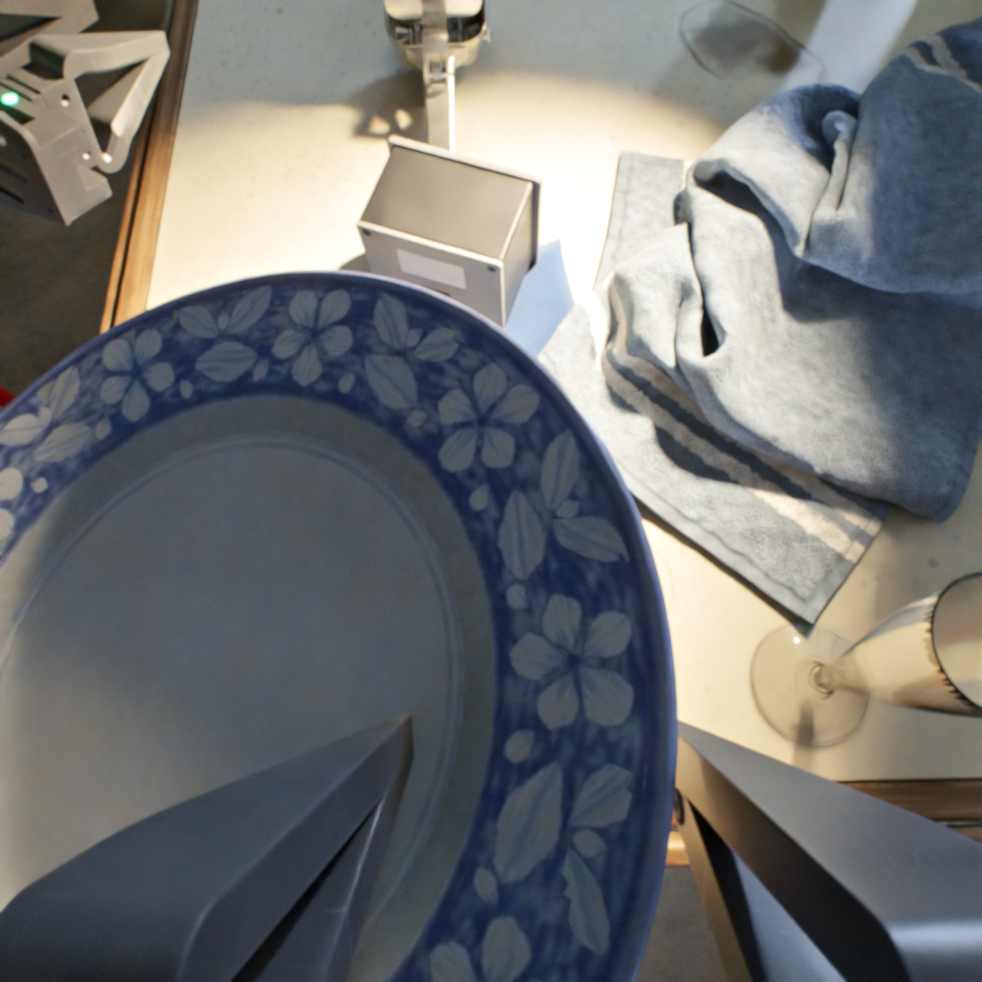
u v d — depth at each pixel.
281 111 0.557
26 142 0.265
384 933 0.128
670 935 1.011
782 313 0.482
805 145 0.509
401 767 0.131
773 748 0.394
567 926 0.113
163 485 0.188
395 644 0.151
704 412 0.438
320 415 0.175
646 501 0.437
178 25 0.591
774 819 0.085
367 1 0.597
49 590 0.187
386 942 0.127
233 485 0.182
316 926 0.102
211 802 0.091
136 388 0.193
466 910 0.121
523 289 0.496
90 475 0.191
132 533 0.186
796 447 0.430
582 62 0.570
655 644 0.123
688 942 1.008
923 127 0.492
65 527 0.191
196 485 0.185
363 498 0.167
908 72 0.513
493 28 0.584
